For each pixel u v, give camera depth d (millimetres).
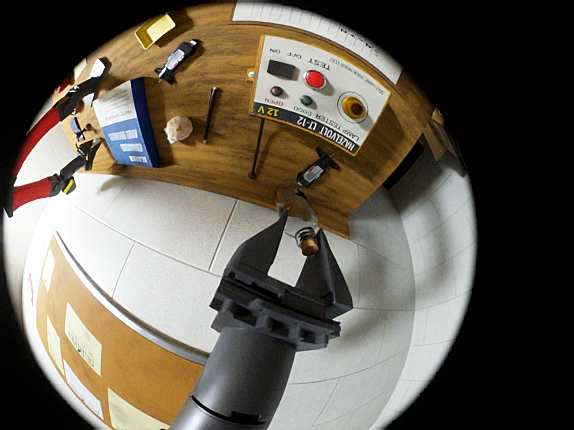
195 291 245
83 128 155
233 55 79
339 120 107
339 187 263
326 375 171
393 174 529
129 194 330
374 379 122
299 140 209
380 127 95
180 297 236
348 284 275
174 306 227
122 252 256
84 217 278
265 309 54
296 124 143
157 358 160
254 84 104
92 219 279
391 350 163
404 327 195
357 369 163
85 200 309
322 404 123
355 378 148
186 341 201
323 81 64
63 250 196
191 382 148
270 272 276
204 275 260
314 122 129
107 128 181
